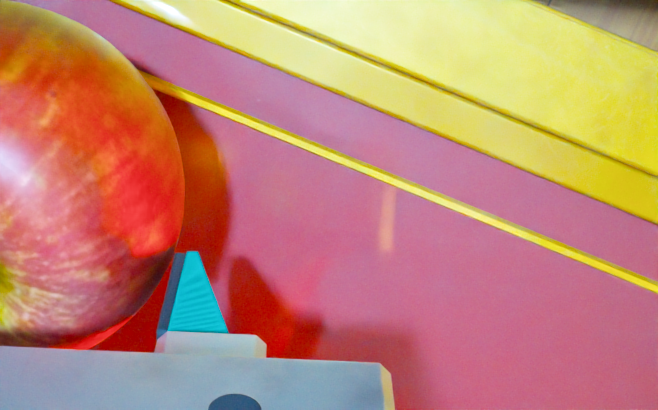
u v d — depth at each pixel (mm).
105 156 161
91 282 165
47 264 160
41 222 157
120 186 163
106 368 131
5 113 156
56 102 159
